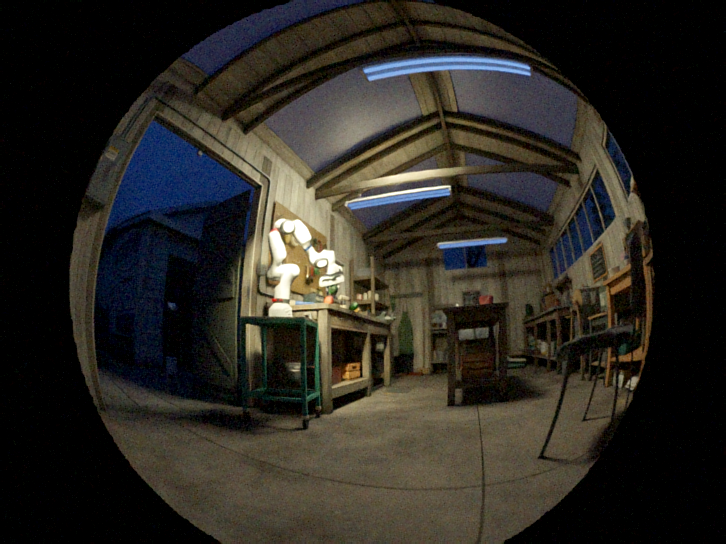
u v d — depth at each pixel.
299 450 1.220
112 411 0.829
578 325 2.179
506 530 0.321
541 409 1.491
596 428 0.714
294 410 2.187
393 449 1.256
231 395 2.179
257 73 1.717
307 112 2.454
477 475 0.799
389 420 1.887
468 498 0.629
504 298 5.276
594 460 0.384
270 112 2.138
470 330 4.889
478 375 2.339
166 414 1.343
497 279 5.397
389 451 1.229
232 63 1.403
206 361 2.380
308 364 3.085
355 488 0.814
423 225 5.556
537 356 3.890
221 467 0.831
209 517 0.394
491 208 4.975
